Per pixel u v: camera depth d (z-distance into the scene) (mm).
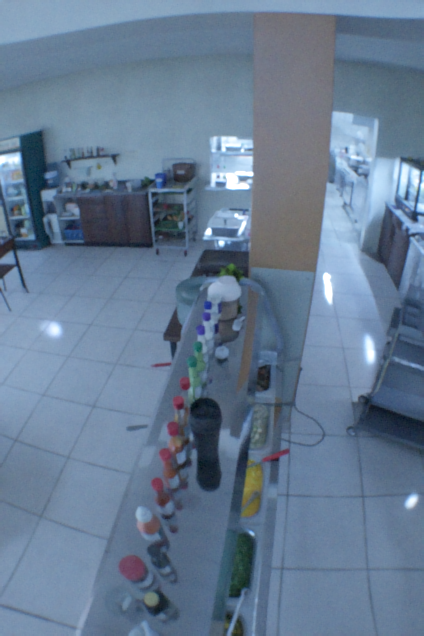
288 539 1737
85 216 4912
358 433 2382
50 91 4234
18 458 2127
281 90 1262
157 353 3173
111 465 2177
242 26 1324
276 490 1240
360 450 2253
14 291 4147
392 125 3921
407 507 1811
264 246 1695
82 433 2390
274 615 1350
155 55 3615
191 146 4591
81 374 2919
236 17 1164
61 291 4118
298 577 1521
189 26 1313
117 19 1137
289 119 1332
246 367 1266
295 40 1118
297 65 1184
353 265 4666
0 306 3844
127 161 4827
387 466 2109
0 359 3030
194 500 827
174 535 738
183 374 1229
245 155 4767
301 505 1931
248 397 1163
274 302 1862
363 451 2242
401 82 3541
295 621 1321
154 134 4546
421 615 1307
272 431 1496
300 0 1019
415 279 3272
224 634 801
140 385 2833
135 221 4857
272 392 1690
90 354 3146
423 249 3120
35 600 1364
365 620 1303
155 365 1809
